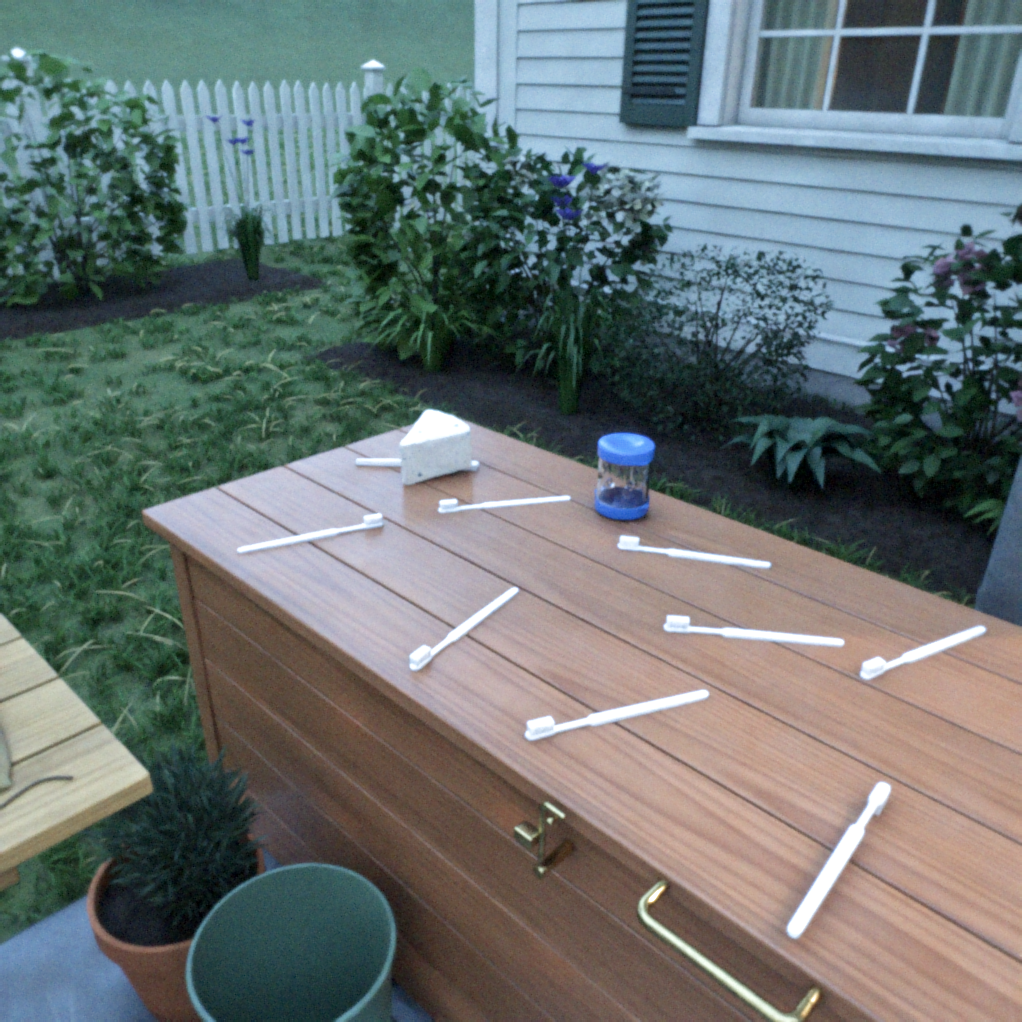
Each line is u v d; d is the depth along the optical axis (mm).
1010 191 2711
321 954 1078
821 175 3095
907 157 2881
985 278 2143
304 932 1061
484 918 909
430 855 949
